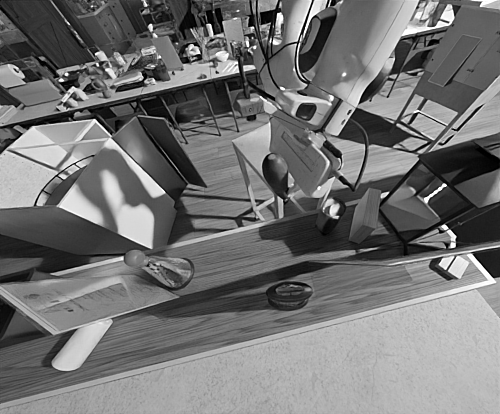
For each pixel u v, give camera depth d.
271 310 0.506
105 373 0.471
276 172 0.292
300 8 0.451
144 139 1.381
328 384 0.419
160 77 1.873
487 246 0.161
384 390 0.404
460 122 2.125
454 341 0.434
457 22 1.290
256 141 0.901
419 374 0.411
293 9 0.454
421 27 1.914
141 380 0.462
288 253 0.587
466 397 0.385
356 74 0.228
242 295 0.535
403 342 0.444
